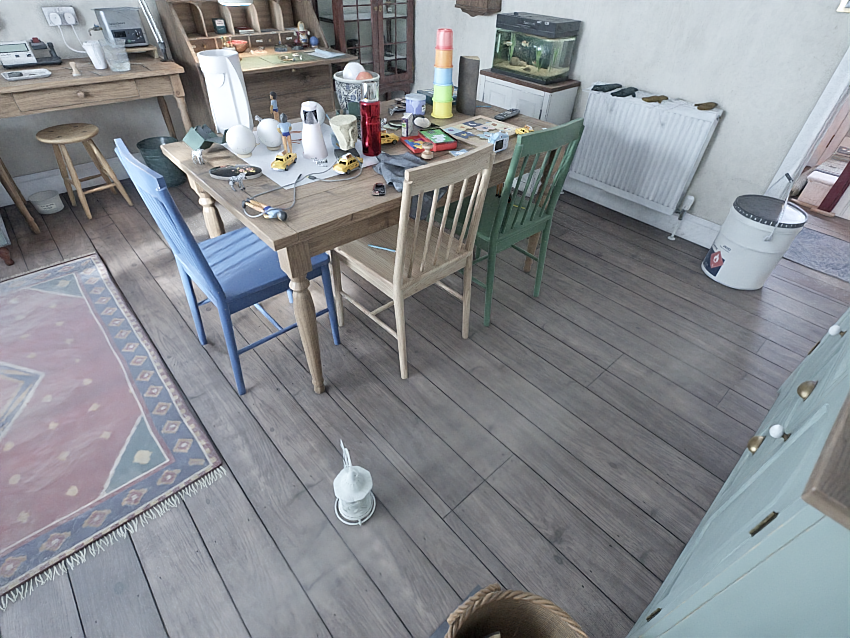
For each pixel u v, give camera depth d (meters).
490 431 1.622
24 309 2.028
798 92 2.117
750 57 2.194
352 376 1.801
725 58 2.268
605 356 1.944
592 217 2.953
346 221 1.300
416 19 3.666
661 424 1.675
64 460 1.463
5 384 1.695
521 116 2.106
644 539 1.344
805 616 0.634
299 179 1.463
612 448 1.586
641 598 1.221
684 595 0.840
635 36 2.529
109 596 1.177
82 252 2.411
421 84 3.933
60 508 1.342
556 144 1.624
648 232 2.823
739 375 1.887
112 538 1.287
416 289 1.613
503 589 1.225
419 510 1.386
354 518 1.288
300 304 1.411
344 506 1.314
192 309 1.784
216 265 1.579
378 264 1.622
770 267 2.284
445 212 1.457
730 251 2.311
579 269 2.467
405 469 1.492
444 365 1.867
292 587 1.209
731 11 2.175
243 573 1.231
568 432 1.631
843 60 1.950
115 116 2.935
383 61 3.651
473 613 0.917
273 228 1.215
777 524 0.620
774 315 2.214
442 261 1.653
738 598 0.712
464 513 1.384
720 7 2.199
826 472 0.552
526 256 2.371
